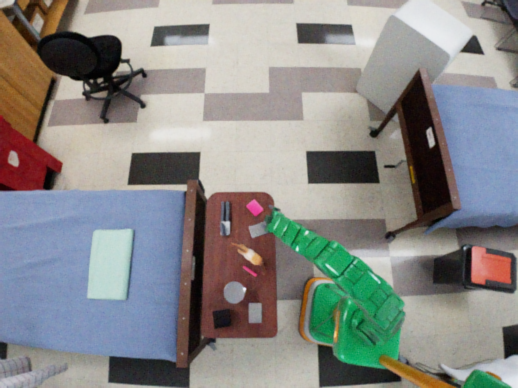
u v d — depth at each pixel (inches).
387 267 86.08
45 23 105.61
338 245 35.25
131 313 57.39
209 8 119.64
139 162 96.97
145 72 108.85
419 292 83.65
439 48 70.02
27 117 92.32
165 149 98.46
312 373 77.13
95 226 62.99
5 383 46.62
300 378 76.75
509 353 77.00
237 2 120.73
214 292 57.20
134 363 77.74
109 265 59.78
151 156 97.65
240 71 108.63
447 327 80.29
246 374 77.14
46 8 106.87
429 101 64.93
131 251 60.93
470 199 62.32
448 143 66.81
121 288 57.61
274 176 95.31
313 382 76.38
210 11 119.03
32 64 92.77
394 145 98.86
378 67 90.00
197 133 100.35
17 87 86.56
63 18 120.08
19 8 83.15
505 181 63.73
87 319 56.90
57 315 56.63
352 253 87.45
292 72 108.46
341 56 111.05
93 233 62.17
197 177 95.24
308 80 107.30
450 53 69.07
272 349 79.20
